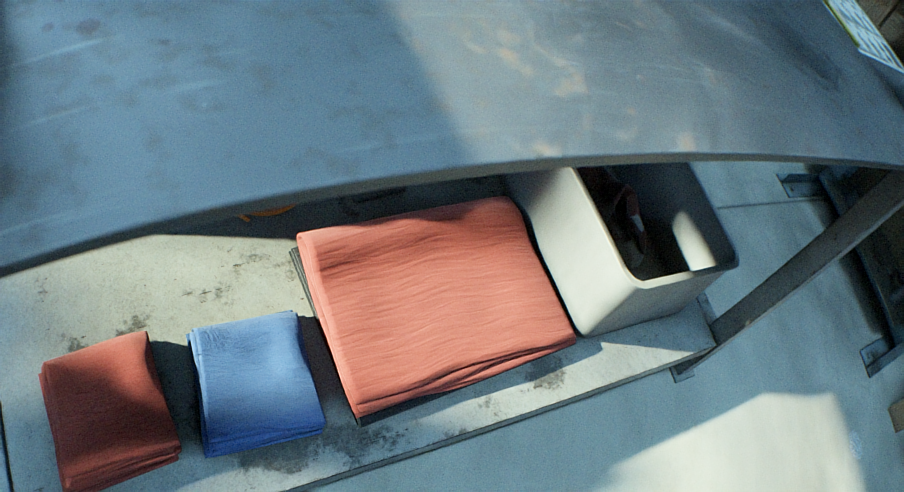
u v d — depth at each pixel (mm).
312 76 249
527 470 1164
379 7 274
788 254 1585
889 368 1579
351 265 996
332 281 984
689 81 317
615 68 300
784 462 1315
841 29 501
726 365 1363
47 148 215
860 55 490
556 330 1042
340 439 944
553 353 1067
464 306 1025
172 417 906
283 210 1046
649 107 294
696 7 365
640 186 1192
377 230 1011
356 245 995
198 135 228
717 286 1444
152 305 955
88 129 221
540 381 1044
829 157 346
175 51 241
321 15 265
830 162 354
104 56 235
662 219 1158
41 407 870
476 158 250
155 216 213
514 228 1090
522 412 1018
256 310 985
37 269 936
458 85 264
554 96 277
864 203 725
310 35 258
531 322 1035
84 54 233
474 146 253
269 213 1039
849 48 481
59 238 204
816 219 1710
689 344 1147
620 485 1194
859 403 1470
